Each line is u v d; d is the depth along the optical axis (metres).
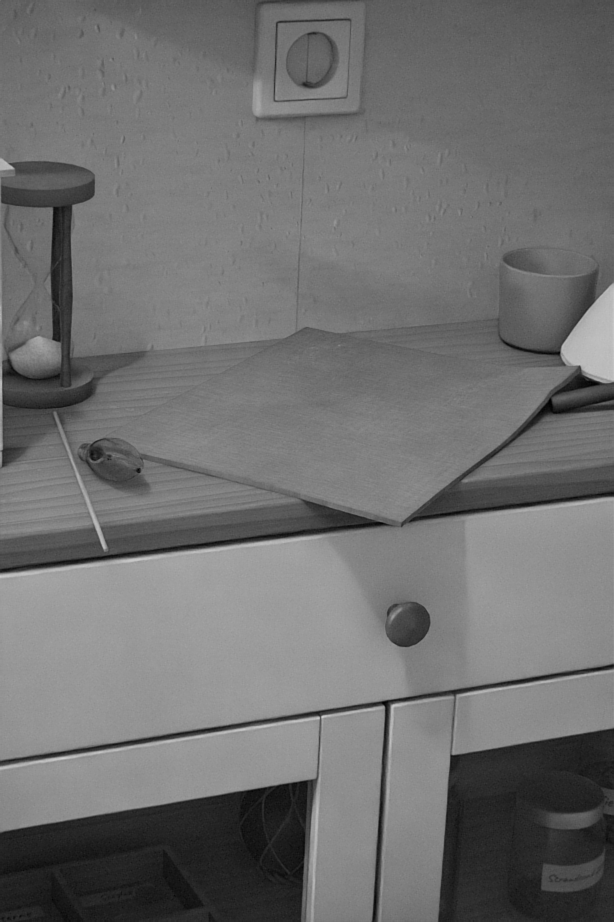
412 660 1.458
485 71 1.664
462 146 1.679
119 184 1.587
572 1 1.671
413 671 1.462
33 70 1.534
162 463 1.425
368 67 1.628
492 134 1.685
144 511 1.355
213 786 1.434
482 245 1.716
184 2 1.558
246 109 1.603
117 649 1.372
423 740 1.484
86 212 1.585
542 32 1.671
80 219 1.585
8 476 1.397
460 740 1.496
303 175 1.638
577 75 1.695
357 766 1.471
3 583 1.327
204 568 1.375
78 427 1.478
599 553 1.485
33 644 1.349
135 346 1.636
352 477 1.408
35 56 1.531
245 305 1.658
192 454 1.431
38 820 1.394
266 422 1.488
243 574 1.387
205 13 1.566
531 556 1.465
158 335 1.639
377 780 1.482
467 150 1.682
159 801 1.423
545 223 1.730
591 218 1.744
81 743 1.386
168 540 1.357
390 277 1.695
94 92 1.556
